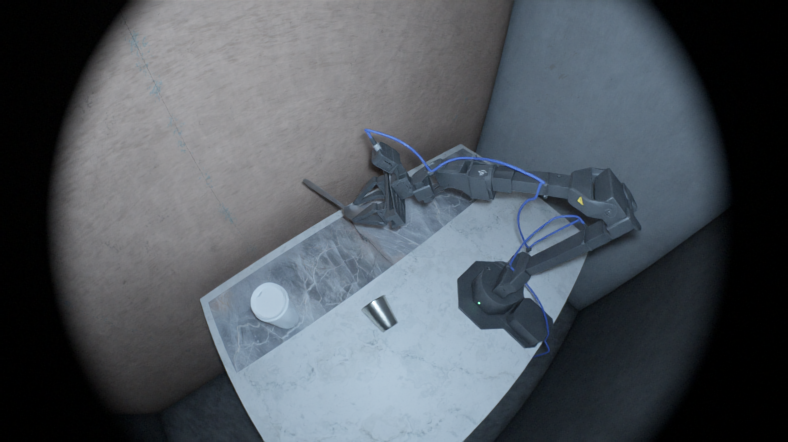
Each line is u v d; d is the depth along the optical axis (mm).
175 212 427
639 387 396
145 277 430
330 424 406
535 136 1015
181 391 794
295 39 388
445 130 1012
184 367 726
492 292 535
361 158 784
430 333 553
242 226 609
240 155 482
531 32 721
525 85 904
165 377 661
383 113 713
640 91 517
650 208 669
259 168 543
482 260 685
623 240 838
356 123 671
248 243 661
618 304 831
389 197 475
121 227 330
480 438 847
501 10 682
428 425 412
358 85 582
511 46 832
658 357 403
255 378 452
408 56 612
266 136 503
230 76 352
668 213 604
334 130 635
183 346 664
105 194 275
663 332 445
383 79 620
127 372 491
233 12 271
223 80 347
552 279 641
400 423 416
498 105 1085
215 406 856
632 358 507
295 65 432
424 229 748
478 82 930
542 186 320
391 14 475
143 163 314
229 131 426
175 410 784
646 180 644
